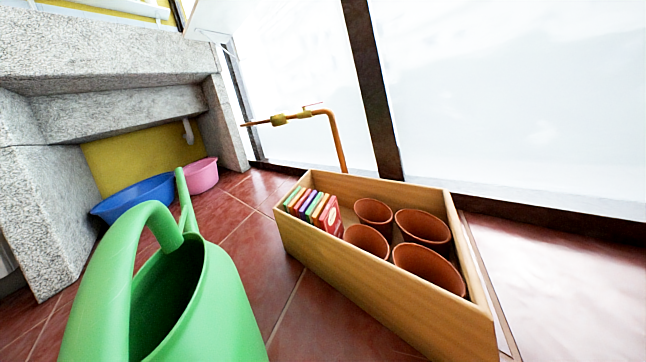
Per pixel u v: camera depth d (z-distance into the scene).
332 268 0.250
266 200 0.560
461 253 0.174
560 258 0.221
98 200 0.776
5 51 0.389
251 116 0.876
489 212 0.300
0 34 0.388
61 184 0.526
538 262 0.223
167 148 1.110
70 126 0.574
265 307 0.261
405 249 0.233
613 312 0.171
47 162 0.496
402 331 0.189
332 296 0.250
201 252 0.263
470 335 0.140
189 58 0.721
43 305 0.389
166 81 0.749
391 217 0.282
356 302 0.232
